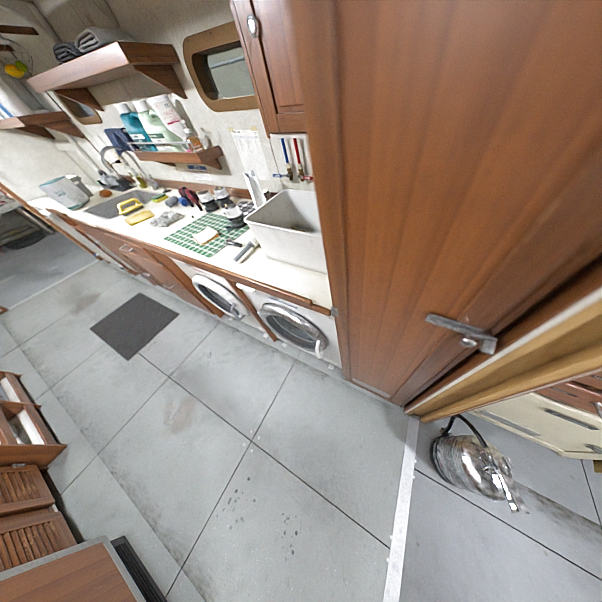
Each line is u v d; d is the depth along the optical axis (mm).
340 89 209
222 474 1010
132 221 1228
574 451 811
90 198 1695
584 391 531
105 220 1318
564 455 909
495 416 899
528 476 901
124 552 834
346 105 217
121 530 910
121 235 1093
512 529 805
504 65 154
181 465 1051
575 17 128
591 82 142
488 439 1002
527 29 139
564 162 176
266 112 593
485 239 253
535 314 311
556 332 295
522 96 160
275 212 844
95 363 1532
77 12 928
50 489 1036
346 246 375
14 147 1864
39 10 1012
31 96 1600
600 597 689
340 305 542
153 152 1185
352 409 1151
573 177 179
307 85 215
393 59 177
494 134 183
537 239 222
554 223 205
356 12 167
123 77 1073
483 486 645
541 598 698
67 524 941
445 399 740
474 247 267
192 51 820
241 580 785
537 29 137
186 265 1175
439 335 447
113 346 1619
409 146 218
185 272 1306
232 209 971
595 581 710
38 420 1214
